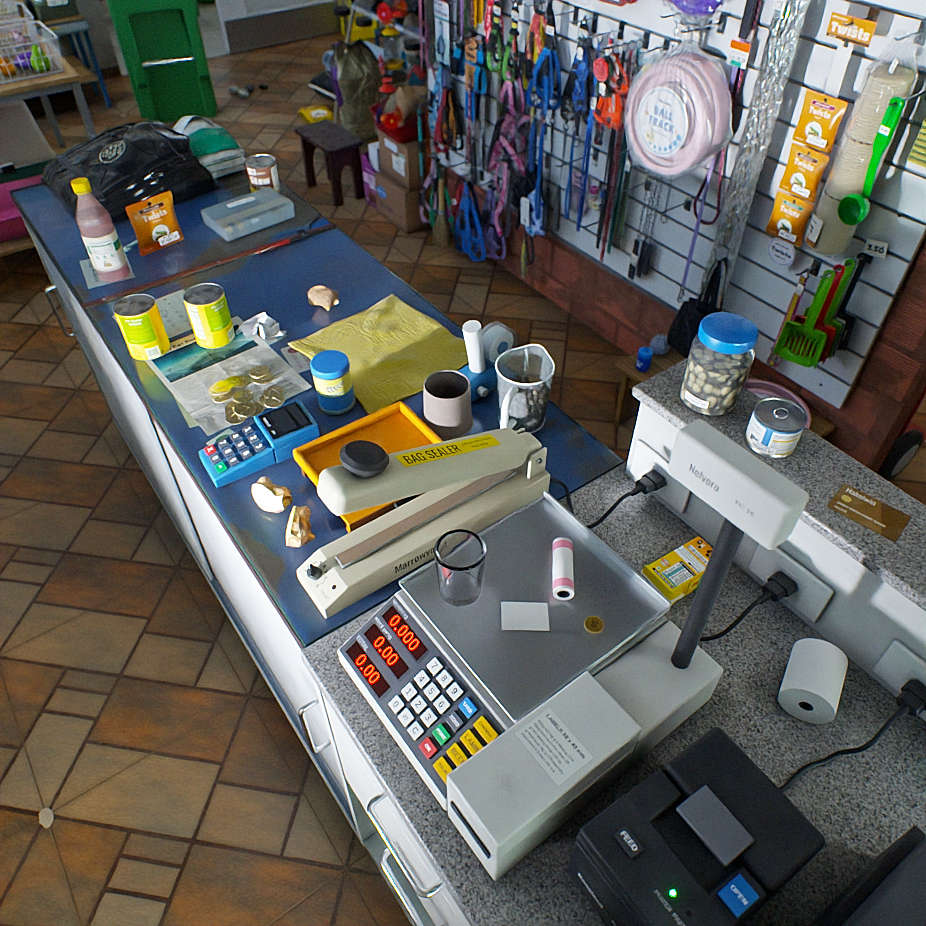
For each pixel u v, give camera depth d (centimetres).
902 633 91.4
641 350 244.0
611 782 87.4
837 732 93.4
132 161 186.6
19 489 246.5
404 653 93.2
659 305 271.1
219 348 148.5
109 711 192.5
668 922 67.3
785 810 74.1
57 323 312.1
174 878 165.2
